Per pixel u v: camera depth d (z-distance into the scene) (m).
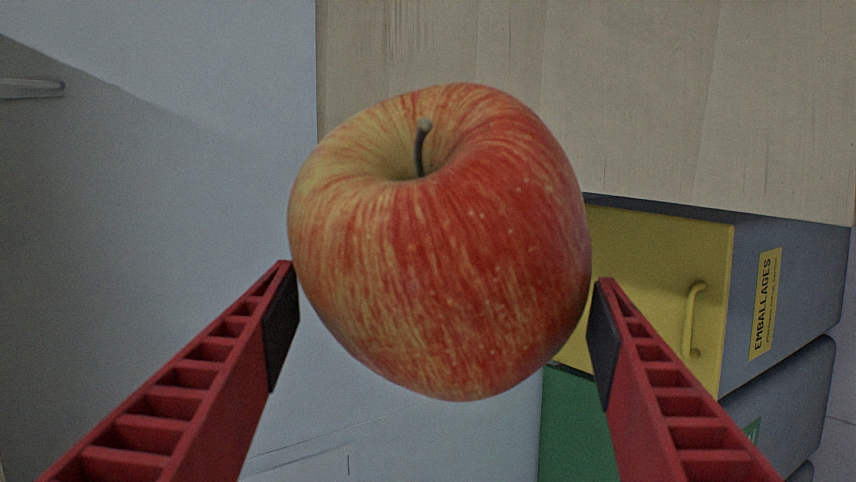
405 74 0.669
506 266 0.139
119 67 0.675
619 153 0.480
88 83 0.657
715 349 0.890
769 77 0.382
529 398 1.185
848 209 0.354
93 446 0.102
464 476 1.110
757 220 0.944
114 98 0.677
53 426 0.680
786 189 0.384
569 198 0.150
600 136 0.491
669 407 0.125
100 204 0.685
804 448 1.241
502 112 0.150
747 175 0.404
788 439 1.162
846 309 1.250
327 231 0.142
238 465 0.131
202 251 0.769
